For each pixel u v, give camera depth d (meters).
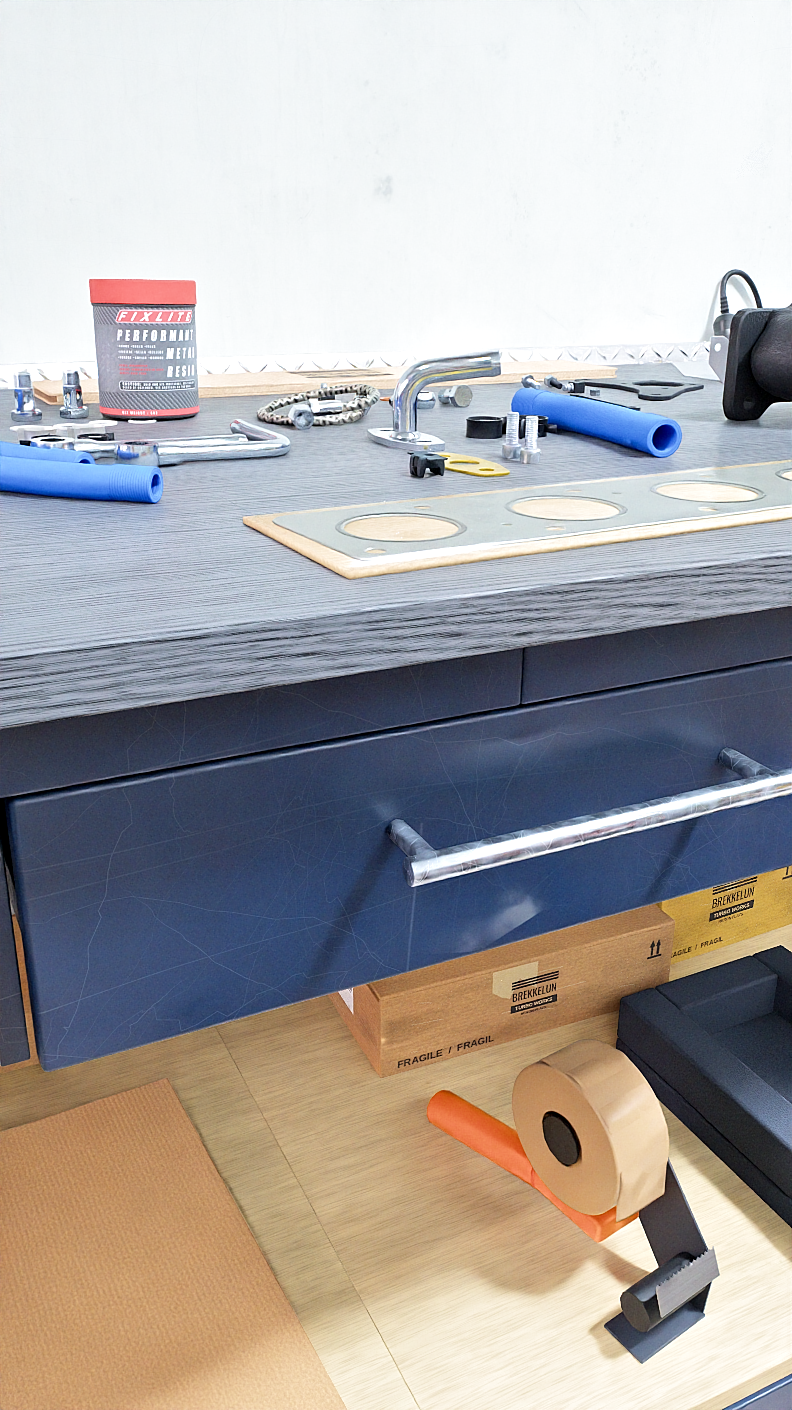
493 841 0.472
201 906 0.464
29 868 0.426
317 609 0.407
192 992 0.476
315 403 0.822
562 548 0.490
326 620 0.404
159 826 0.444
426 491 0.607
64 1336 0.788
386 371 1.106
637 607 0.464
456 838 0.511
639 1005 1.053
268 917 0.481
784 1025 1.100
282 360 1.134
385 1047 1.051
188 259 1.120
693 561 0.474
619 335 1.363
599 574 0.454
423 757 0.488
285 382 1.008
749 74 1.323
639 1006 1.052
